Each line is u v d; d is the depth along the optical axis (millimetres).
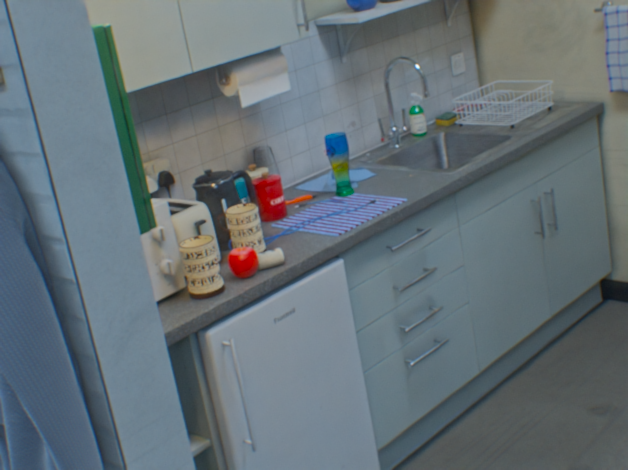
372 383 3209
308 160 3736
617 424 3445
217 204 3067
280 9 3155
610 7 3876
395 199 3286
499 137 3871
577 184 4059
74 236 1724
